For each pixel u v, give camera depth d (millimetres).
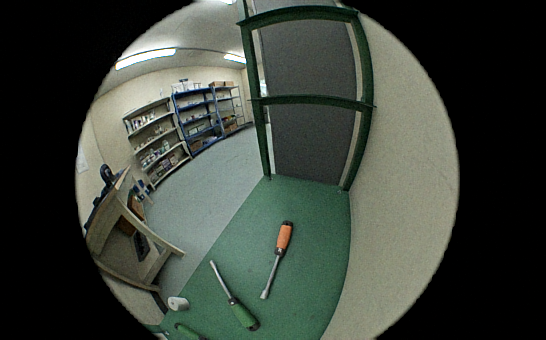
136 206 691
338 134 411
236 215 363
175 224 892
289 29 144
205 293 151
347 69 201
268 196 417
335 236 254
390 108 91
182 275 480
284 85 371
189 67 1388
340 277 159
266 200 403
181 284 411
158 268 364
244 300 150
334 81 269
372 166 202
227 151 2227
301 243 262
